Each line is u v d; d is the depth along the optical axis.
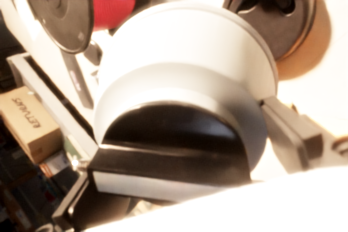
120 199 0.115
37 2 0.358
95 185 0.092
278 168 0.325
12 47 2.685
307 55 0.233
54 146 0.955
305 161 0.065
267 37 0.231
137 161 0.088
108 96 0.100
